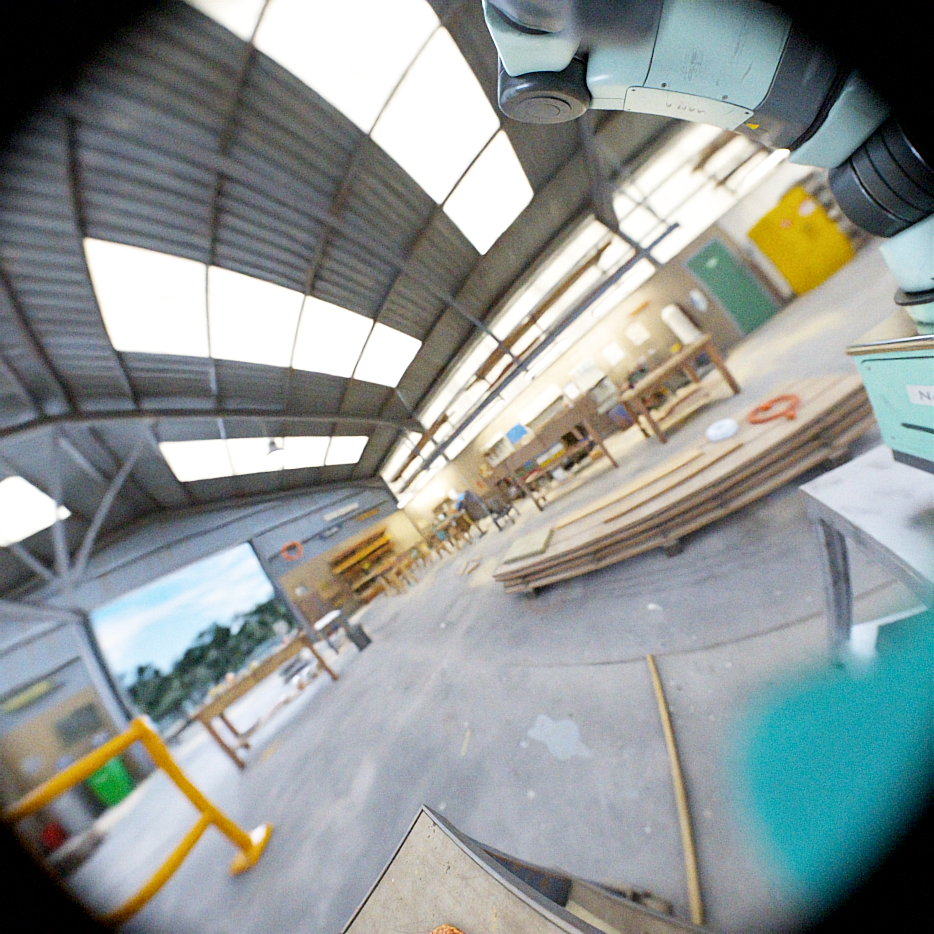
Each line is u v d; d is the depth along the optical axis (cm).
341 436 597.4
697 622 52.5
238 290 178.3
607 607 92.5
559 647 90.5
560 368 444.8
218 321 190.6
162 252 88.4
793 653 22.0
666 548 87.2
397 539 837.7
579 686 64.7
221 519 454.3
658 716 37.3
